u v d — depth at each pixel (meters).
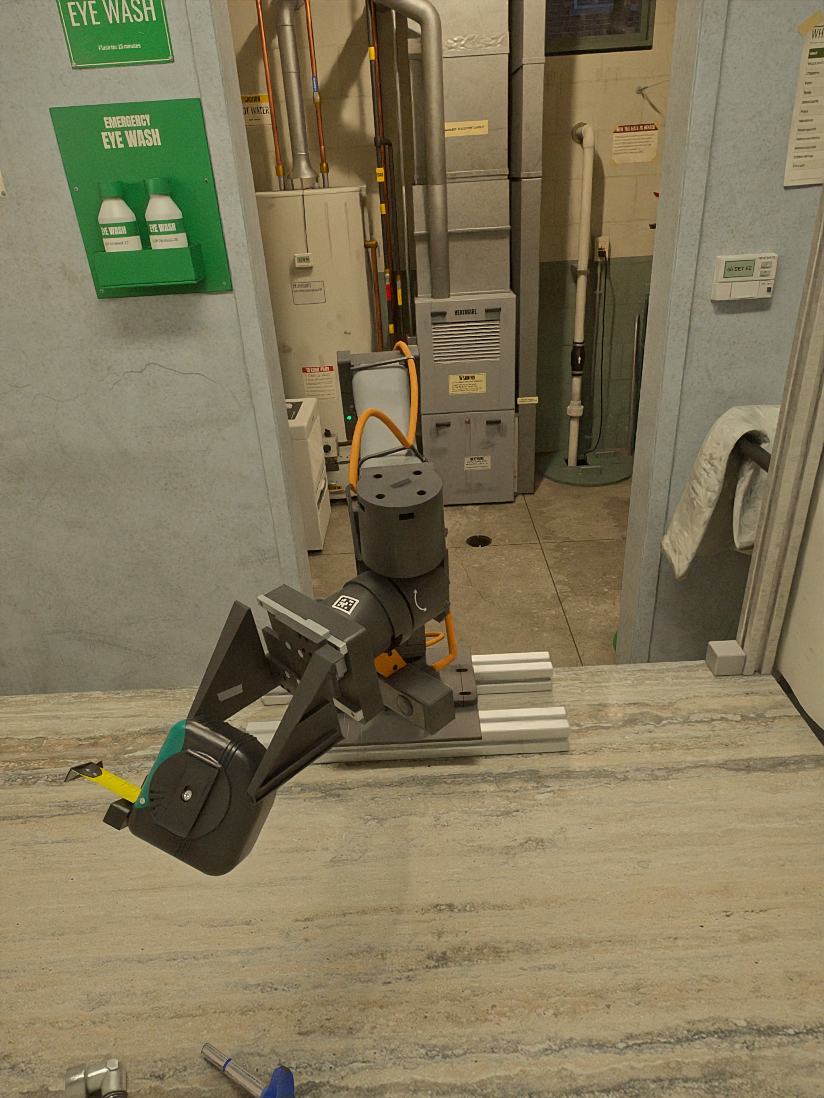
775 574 0.933
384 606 0.503
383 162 3.430
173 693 1.039
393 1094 0.572
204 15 1.321
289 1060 0.599
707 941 0.668
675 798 0.818
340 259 3.159
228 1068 0.582
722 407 1.694
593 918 0.695
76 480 1.773
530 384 3.382
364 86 3.318
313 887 0.743
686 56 1.408
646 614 1.958
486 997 0.635
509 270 3.149
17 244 1.515
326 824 0.814
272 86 3.315
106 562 1.884
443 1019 0.621
